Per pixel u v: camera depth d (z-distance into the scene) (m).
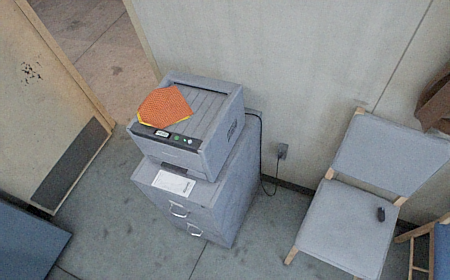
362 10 0.672
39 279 1.611
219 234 1.427
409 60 0.738
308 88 0.999
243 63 1.016
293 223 1.729
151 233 1.802
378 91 0.879
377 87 0.867
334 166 1.186
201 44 1.009
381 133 0.916
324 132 1.185
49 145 1.698
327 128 1.153
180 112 0.976
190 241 1.750
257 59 0.972
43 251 1.574
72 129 1.825
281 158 1.449
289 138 1.332
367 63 0.806
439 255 1.101
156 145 0.967
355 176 1.168
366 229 1.173
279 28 0.823
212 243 1.729
